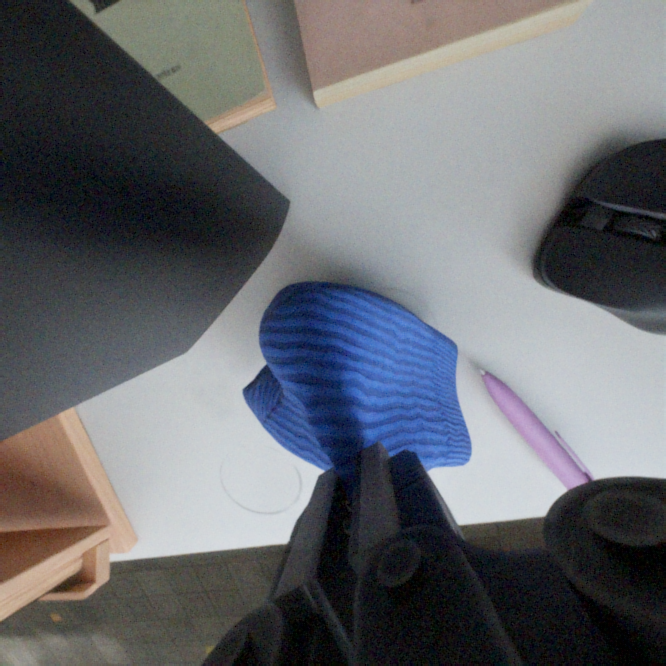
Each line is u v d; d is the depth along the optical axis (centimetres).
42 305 6.0
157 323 11.2
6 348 6.1
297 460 20.0
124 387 19.8
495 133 13.5
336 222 15.3
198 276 11.0
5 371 6.6
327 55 12.1
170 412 20.0
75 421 20.6
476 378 17.0
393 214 14.9
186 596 149.6
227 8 12.0
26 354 6.8
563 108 12.9
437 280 15.6
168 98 5.7
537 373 16.5
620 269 12.1
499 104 13.1
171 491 22.1
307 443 8.6
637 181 11.7
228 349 18.1
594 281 12.6
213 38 12.4
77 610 163.1
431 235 15.0
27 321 6.0
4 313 5.5
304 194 15.1
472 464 18.7
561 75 12.6
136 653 169.4
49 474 21.3
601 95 12.7
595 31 12.1
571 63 12.5
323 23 11.8
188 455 20.9
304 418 8.1
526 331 15.9
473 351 16.5
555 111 13.0
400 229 15.1
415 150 14.0
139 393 19.8
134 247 7.0
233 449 20.3
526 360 16.4
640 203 11.7
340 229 15.4
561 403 16.9
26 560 16.9
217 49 12.5
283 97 13.9
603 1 11.8
